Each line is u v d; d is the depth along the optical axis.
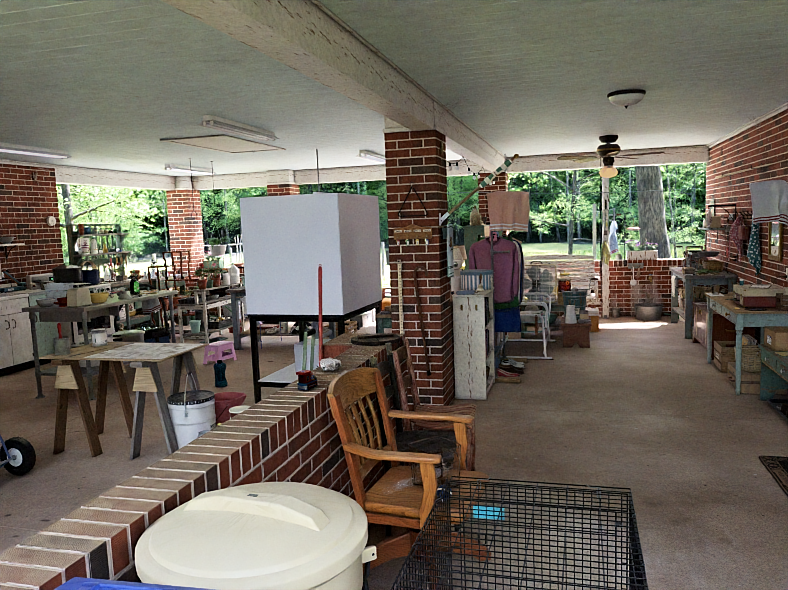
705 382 6.144
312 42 2.796
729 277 8.013
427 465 2.572
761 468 4.063
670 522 3.400
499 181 10.291
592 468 4.163
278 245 5.638
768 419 5.000
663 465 4.169
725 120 7.105
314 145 7.976
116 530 1.594
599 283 10.299
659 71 4.509
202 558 1.446
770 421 4.951
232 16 2.248
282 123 6.177
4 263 8.238
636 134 8.072
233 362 7.859
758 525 3.333
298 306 5.653
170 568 1.443
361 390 3.030
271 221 5.630
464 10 3.038
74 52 3.498
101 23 3.034
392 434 3.138
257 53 3.655
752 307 5.732
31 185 8.655
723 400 5.542
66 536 1.579
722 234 8.833
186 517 1.630
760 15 3.289
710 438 4.631
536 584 2.873
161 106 5.110
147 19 2.998
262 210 5.642
